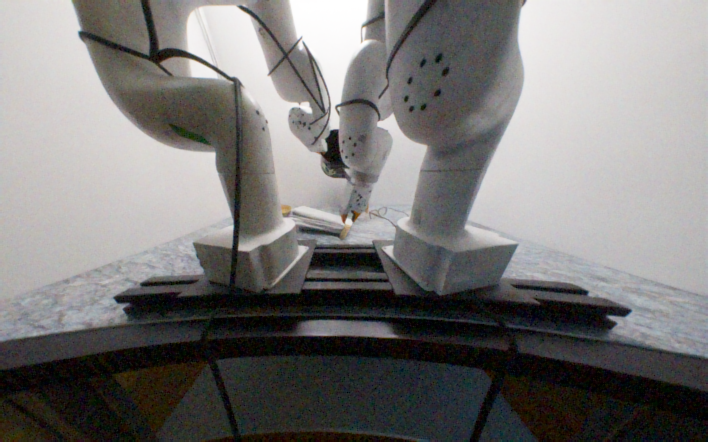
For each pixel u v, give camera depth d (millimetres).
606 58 392
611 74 382
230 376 599
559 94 438
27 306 299
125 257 417
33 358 228
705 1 333
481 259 208
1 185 313
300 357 634
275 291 226
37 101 344
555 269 352
